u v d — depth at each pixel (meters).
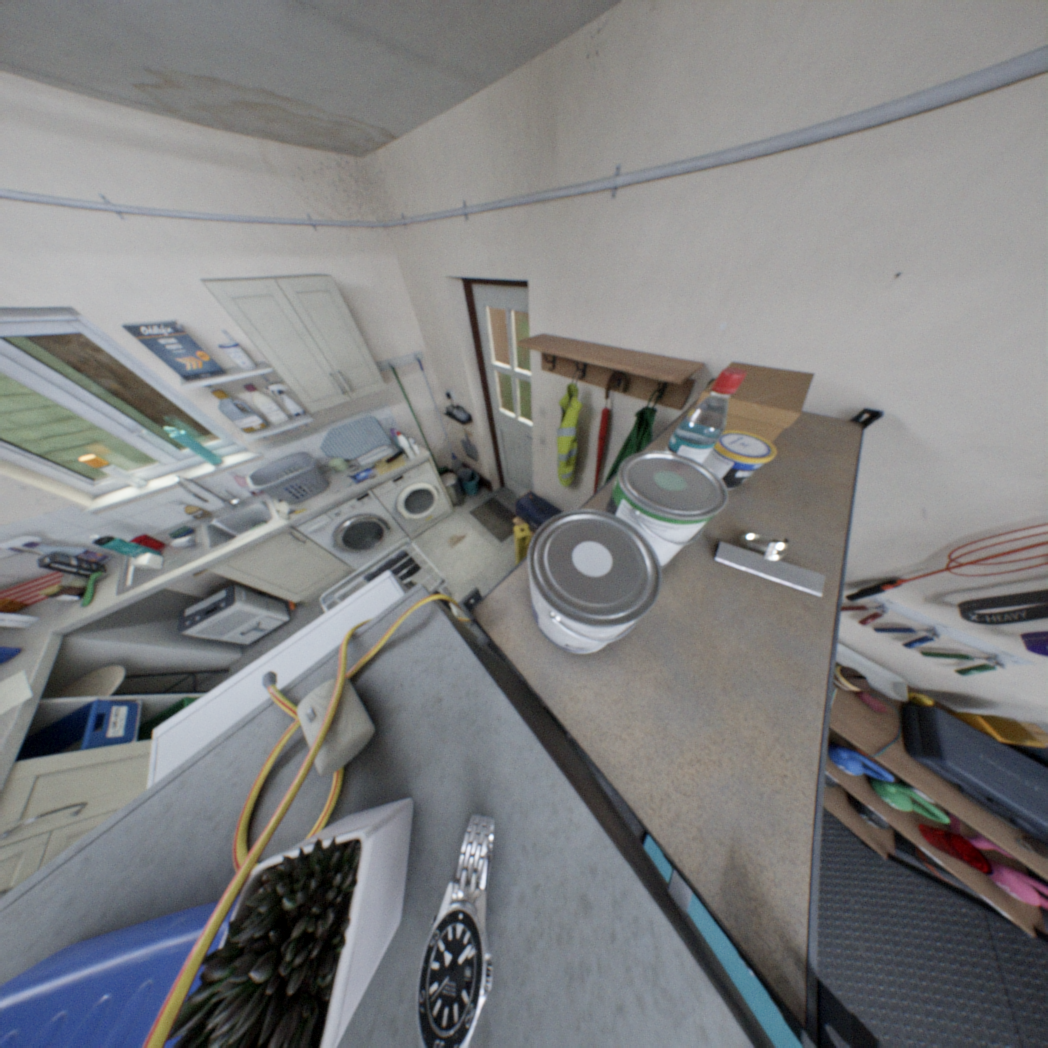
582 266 0.970
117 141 1.055
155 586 1.374
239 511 1.756
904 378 0.628
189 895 0.198
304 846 0.162
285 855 0.151
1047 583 0.675
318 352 1.531
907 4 0.455
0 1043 0.157
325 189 1.420
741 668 0.309
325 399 1.674
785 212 0.611
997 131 0.456
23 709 1.033
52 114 0.983
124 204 1.109
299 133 1.173
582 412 1.384
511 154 0.932
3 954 0.192
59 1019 0.158
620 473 0.344
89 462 1.378
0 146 0.962
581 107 0.748
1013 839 0.769
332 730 0.223
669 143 0.672
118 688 1.512
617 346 1.049
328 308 1.470
